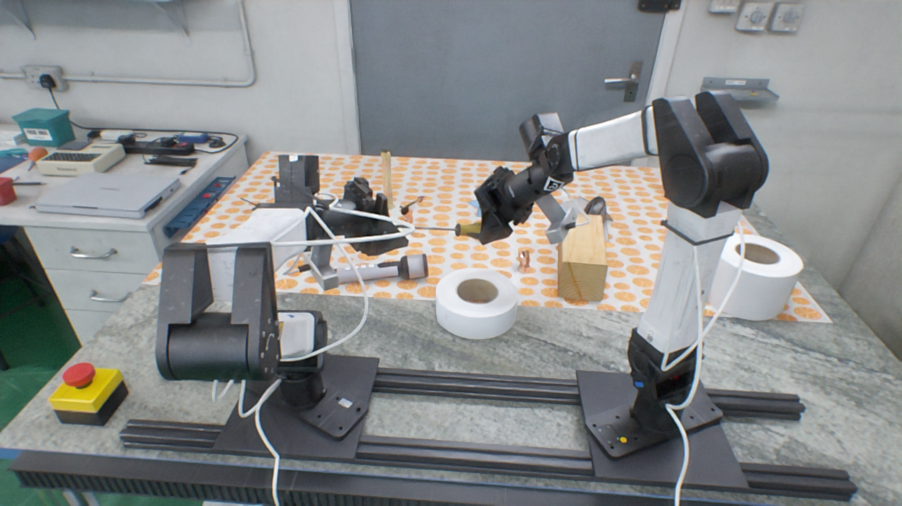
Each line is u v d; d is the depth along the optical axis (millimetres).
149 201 1646
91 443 771
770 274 968
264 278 471
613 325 1007
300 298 1065
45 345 2221
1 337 2259
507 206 904
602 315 1032
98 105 2233
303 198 730
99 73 2156
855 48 1898
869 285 2269
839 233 2302
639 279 1135
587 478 723
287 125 2218
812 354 948
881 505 706
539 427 805
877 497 716
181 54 2089
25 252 2084
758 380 893
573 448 774
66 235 1656
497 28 1951
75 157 1867
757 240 1068
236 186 1490
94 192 1687
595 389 822
